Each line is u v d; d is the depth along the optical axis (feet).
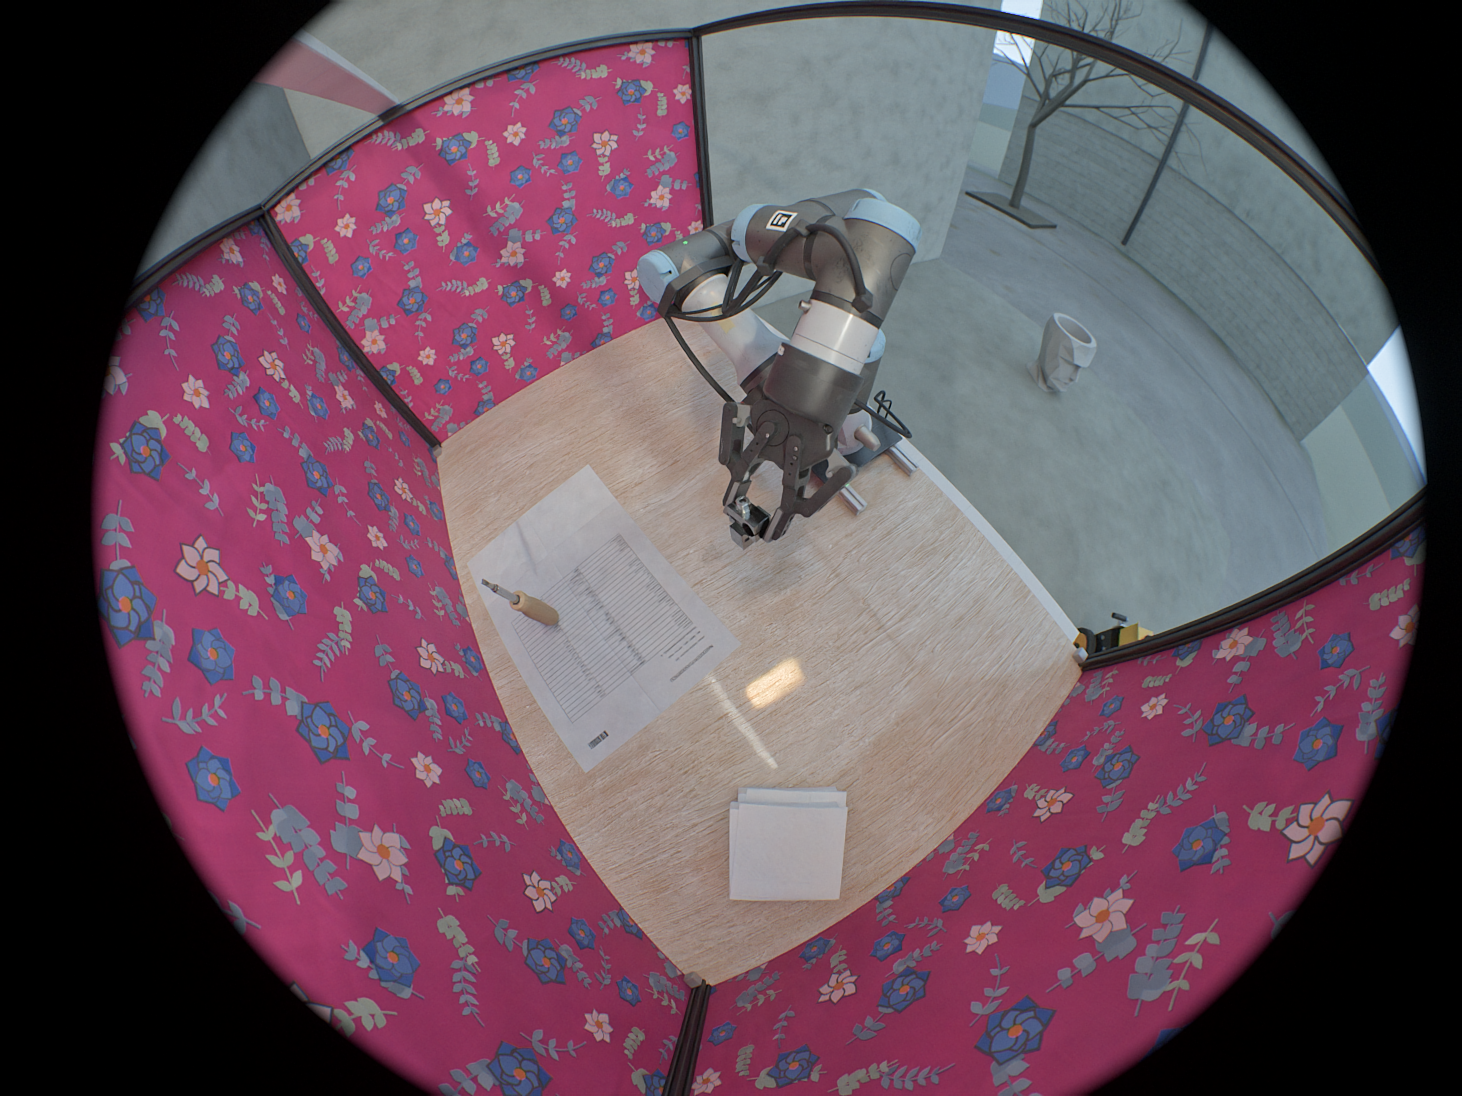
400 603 1.163
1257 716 0.355
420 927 0.321
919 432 5.508
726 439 1.151
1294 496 5.205
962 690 1.555
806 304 0.879
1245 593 3.907
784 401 0.941
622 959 0.766
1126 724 0.918
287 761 0.312
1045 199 15.936
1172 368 7.405
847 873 1.177
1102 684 1.281
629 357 2.596
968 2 2.053
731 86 3.106
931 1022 0.332
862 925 0.946
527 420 2.338
